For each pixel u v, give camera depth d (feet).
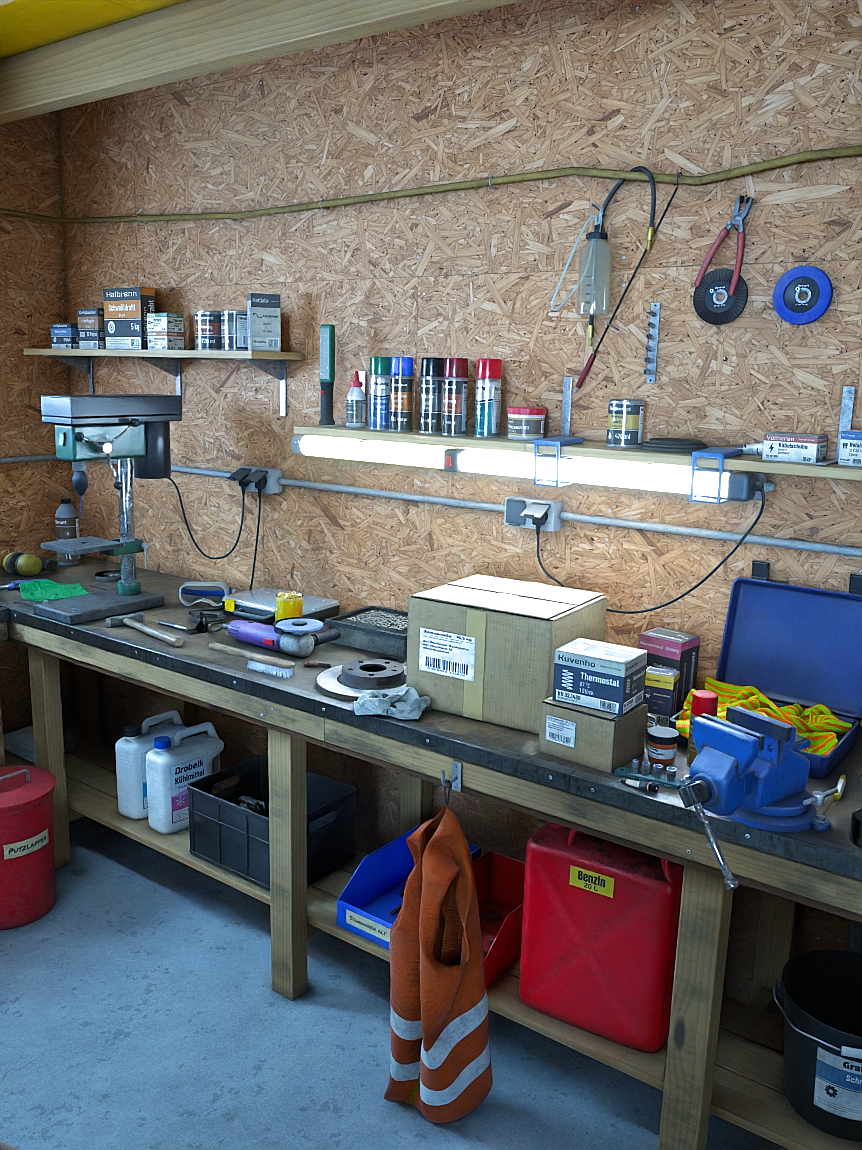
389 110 8.818
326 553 10.101
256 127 9.806
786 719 6.657
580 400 8.118
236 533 10.876
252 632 8.697
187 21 8.440
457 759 6.709
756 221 7.059
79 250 11.811
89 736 12.875
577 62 7.686
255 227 10.017
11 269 11.473
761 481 7.229
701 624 7.777
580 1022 6.994
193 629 9.264
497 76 8.122
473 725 6.982
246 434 10.546
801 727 6.618
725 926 5.948
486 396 8.159
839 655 7.027
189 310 10.795
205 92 10.158
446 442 8.185
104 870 10.449
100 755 11.695
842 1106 5.951
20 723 12.421
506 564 8.799
